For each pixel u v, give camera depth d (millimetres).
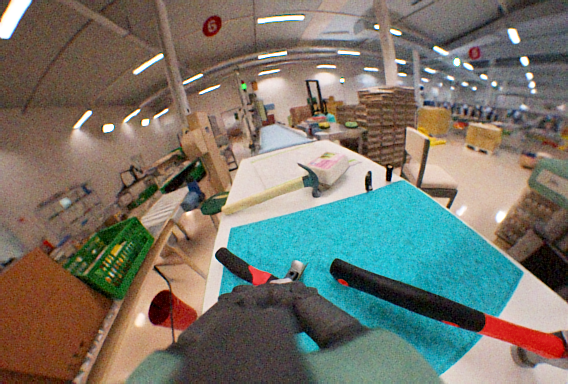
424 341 72
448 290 103
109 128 3622
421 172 833
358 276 145
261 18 2342
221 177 1581
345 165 430
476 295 73
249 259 258
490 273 78
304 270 206
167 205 1016
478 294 72
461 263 119
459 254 132
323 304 56
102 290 240
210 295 197
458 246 143
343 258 220
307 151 760
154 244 627
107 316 201
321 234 278
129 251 445
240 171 720
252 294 79
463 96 9826
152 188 3069
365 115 1521
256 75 8461
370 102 1640
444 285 111
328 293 175
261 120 1784
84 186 1641
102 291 243
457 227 171
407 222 237
